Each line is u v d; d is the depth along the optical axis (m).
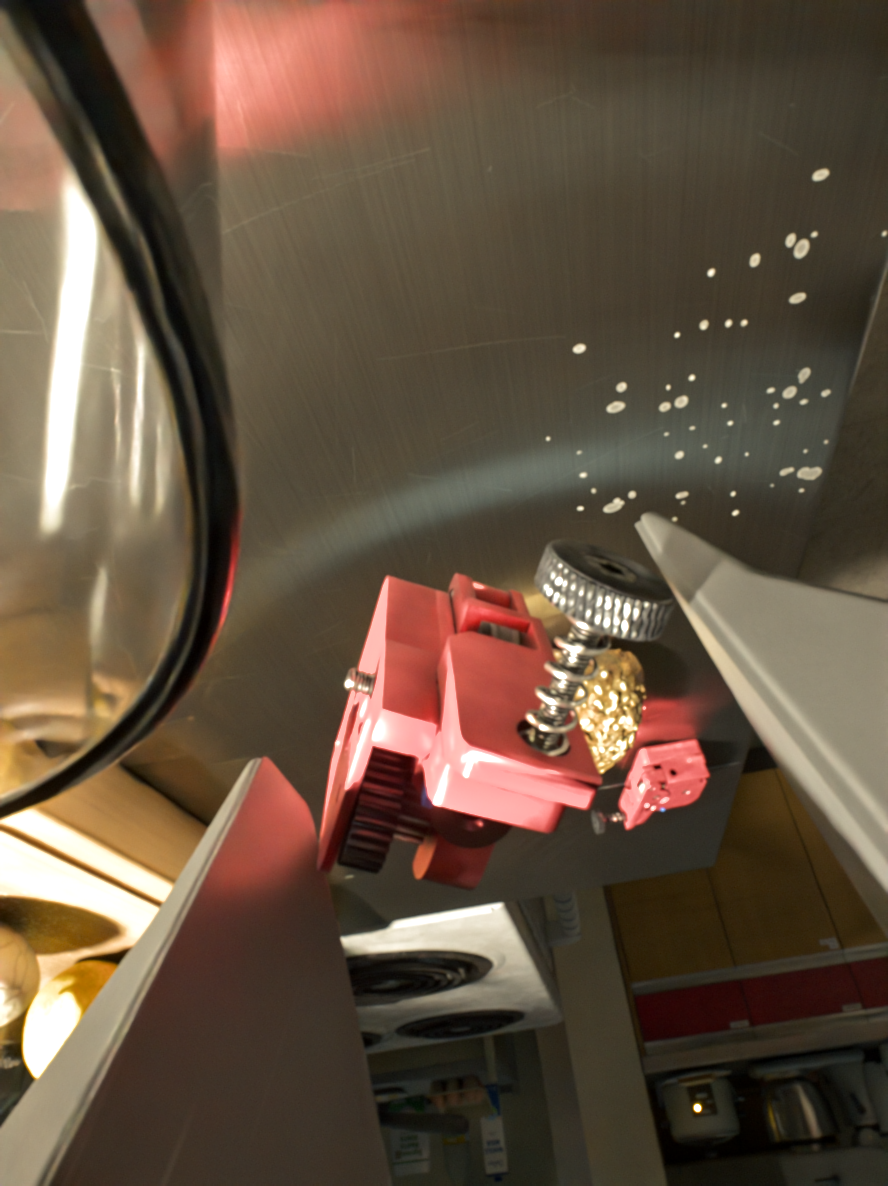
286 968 0.095
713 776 0.482
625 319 0.211
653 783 0.418
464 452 0.244
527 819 0.081
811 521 0.290
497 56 0.158
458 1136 2.346
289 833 0.109
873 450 1.632
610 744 0.342
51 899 0.401
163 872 0.398
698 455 0.256
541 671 0.094
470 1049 2.627
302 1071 0.090
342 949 0.106
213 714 0.356
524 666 0.094
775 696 0.055
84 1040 0.076
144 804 0.393
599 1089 2.262
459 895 0.628
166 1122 0.073
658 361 0.223
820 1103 2.266
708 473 0.263
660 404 0.236
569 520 0.275
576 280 0.200
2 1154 0.069
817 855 2.520
